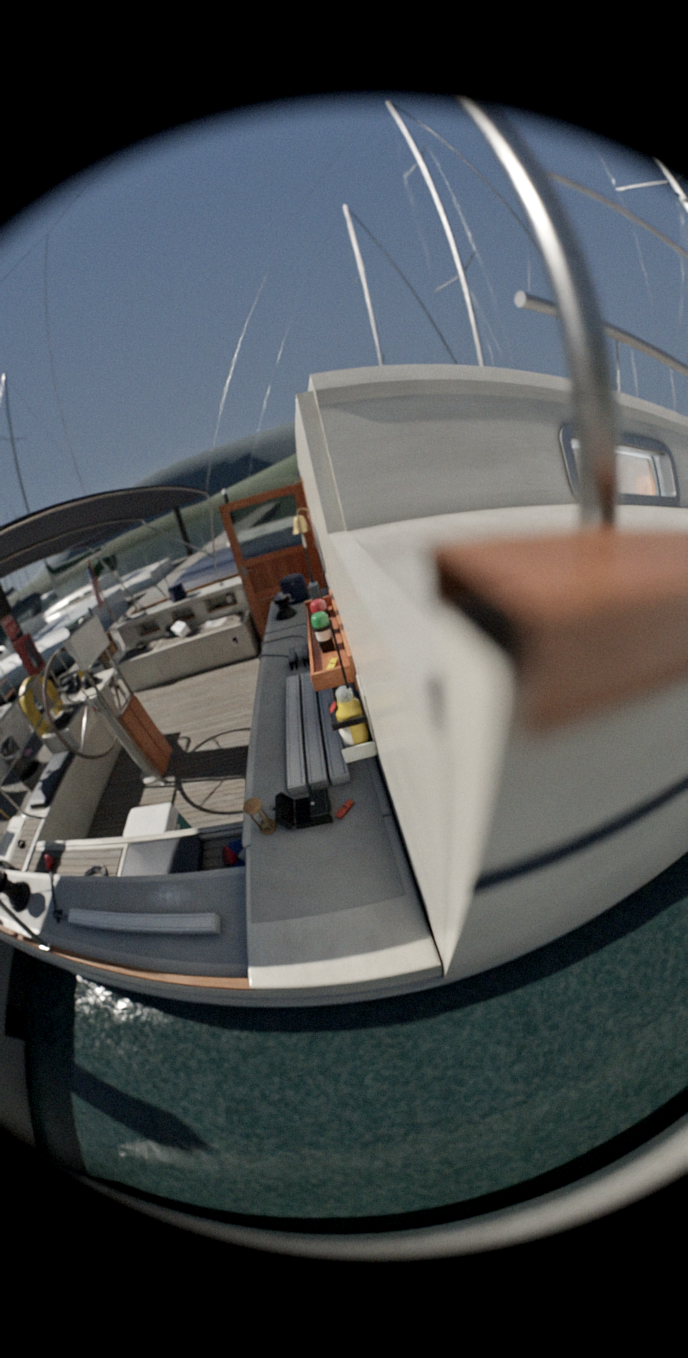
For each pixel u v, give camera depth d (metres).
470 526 0.469
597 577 0.055
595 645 0.053
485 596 0.101
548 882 0.177
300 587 2.364
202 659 3.747
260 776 1.096
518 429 0.547
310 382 0.493
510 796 0.094
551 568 0.061
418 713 0.165
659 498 0.631
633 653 0.056
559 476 0.591
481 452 0.556
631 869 0.285
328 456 0.533
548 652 0.052
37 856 1.245
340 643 1.110
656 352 1.395
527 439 0.556
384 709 0.350
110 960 0.594
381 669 0.279
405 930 0.627
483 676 0.074
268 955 0.595
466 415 0.526
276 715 1.365
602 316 0.071
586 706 0.062
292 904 0.710
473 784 0.100
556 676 0.055
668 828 0.214
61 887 0.792
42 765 2.071
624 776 0.109
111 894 0.808
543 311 1.305
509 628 0.102
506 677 0.066
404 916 0.657
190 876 0.897
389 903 0.691
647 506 0.625
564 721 0.063
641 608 0.050
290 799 0.965
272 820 0.928
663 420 0.560
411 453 0.540
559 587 0.052
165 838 1.375
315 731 1.186
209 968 0.634
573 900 0.274
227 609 3.950
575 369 0.096
